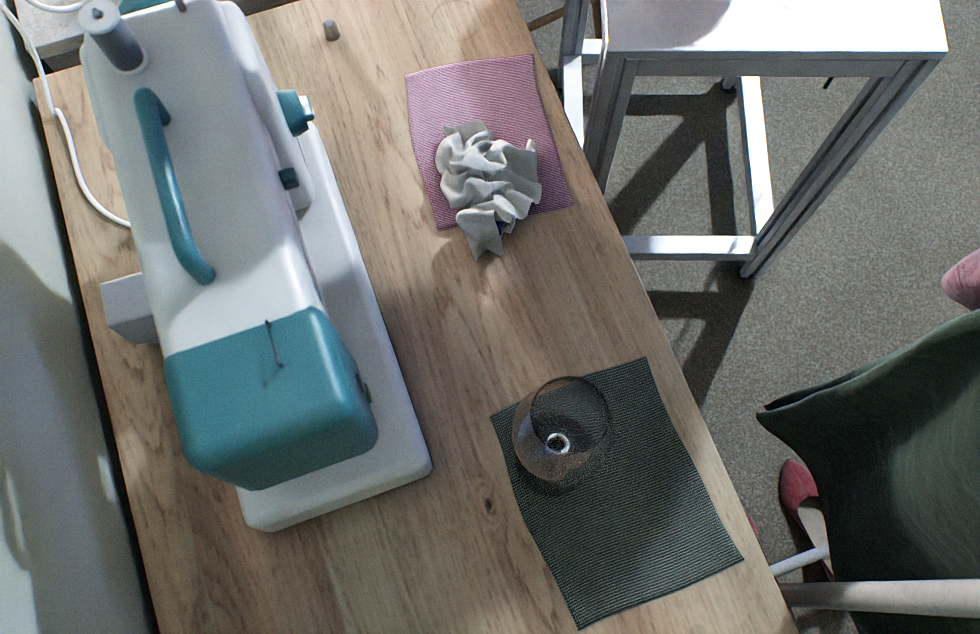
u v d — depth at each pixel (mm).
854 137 1137
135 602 781
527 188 888
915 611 681
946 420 747
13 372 703
